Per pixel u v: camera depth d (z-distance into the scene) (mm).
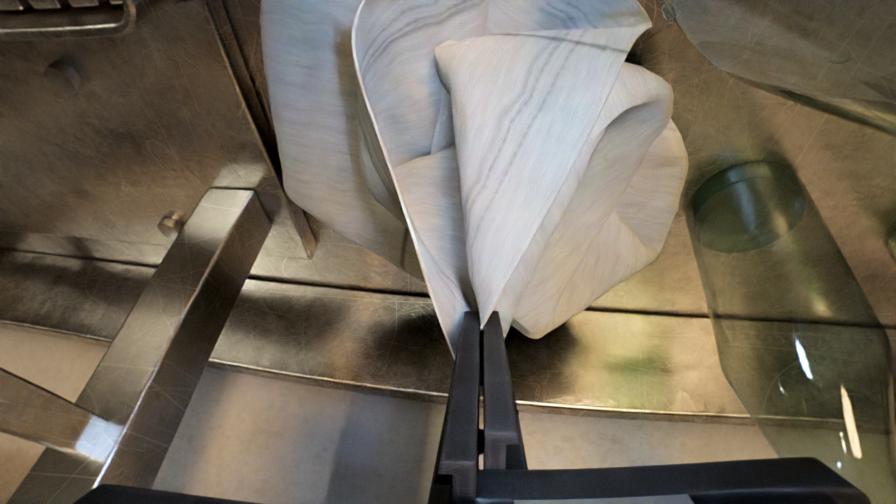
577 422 254
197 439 257
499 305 137
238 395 276
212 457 249
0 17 141
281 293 308
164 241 279
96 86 185
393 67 153
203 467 245
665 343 266
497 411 67
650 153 175
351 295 305
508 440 60
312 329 288
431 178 163
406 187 171
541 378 258
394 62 152
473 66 129
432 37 147
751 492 50
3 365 295
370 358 273
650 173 183
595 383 253
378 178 146
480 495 54
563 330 278
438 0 135
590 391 250
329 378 265
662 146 171
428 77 157
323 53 167
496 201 121
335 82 175
